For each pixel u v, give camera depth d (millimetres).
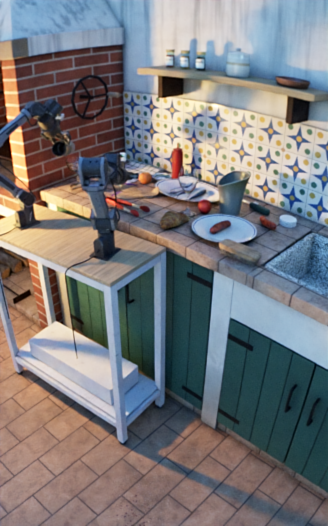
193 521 1823
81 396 2161
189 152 2144
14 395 2372
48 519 1834
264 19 1464
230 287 1655
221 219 1822
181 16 1704
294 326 1529
